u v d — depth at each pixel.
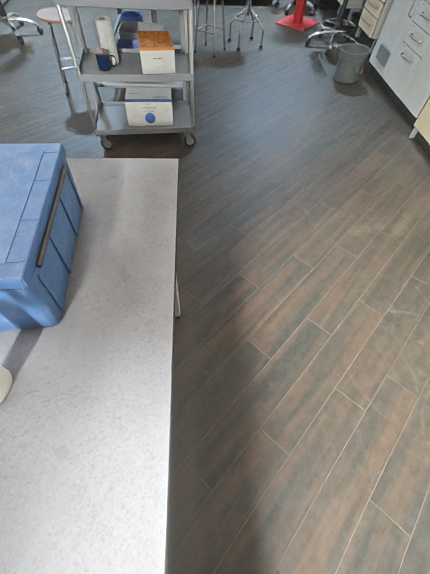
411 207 2.149
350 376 1.428
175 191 0.831
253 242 1.900
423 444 1.275
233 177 2.275
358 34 3.995
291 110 2.909
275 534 1.089
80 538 0.411
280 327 1.564
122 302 0.622
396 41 2.938
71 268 0.667
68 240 0.656
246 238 1.917
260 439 1.260
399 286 1.744
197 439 1.251
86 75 1.980
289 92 3.126
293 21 4.310
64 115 2.697
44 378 0.528
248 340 1.515
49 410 0.499
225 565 1.039
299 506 1.137
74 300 0.621
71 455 0.463
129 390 0.522
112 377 0.533
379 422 1.316
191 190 2.169
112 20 4.116
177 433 1.261
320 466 1.213
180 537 1.074
